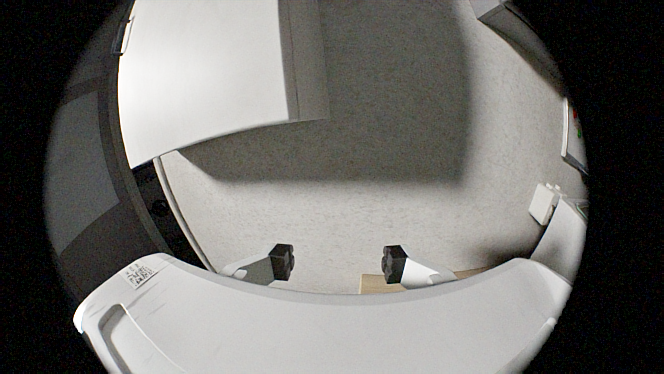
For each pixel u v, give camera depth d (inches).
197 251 19.56
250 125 3.42
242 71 2.81
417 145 7.15
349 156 8.45
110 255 18.24
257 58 2.61
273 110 3.13
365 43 5.43
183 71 2.99
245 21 2.13
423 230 9.24
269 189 10.85
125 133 5.58
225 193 12.30
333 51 6.02
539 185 4.00
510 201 6.04
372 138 7.68
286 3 2.02
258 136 9.21
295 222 11.62
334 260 12.56
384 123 7.16
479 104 4.82
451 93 5.27
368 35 5.16
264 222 12.53
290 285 16.59
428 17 3.47
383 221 9.73
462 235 8.51
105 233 17.70
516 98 3.19
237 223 13.67
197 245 19.28
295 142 8.84
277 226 12.33
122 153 24.08
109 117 16.22
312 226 11.38
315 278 14.55
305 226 11.56
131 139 5.50
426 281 2.20
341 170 8.94
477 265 9.19
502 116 4.35
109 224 19.59
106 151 17.63
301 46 3.26
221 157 10.70
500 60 2.63
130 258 25.63
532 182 4.50
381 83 6.27
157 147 4.82
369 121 7.33
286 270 3.22
